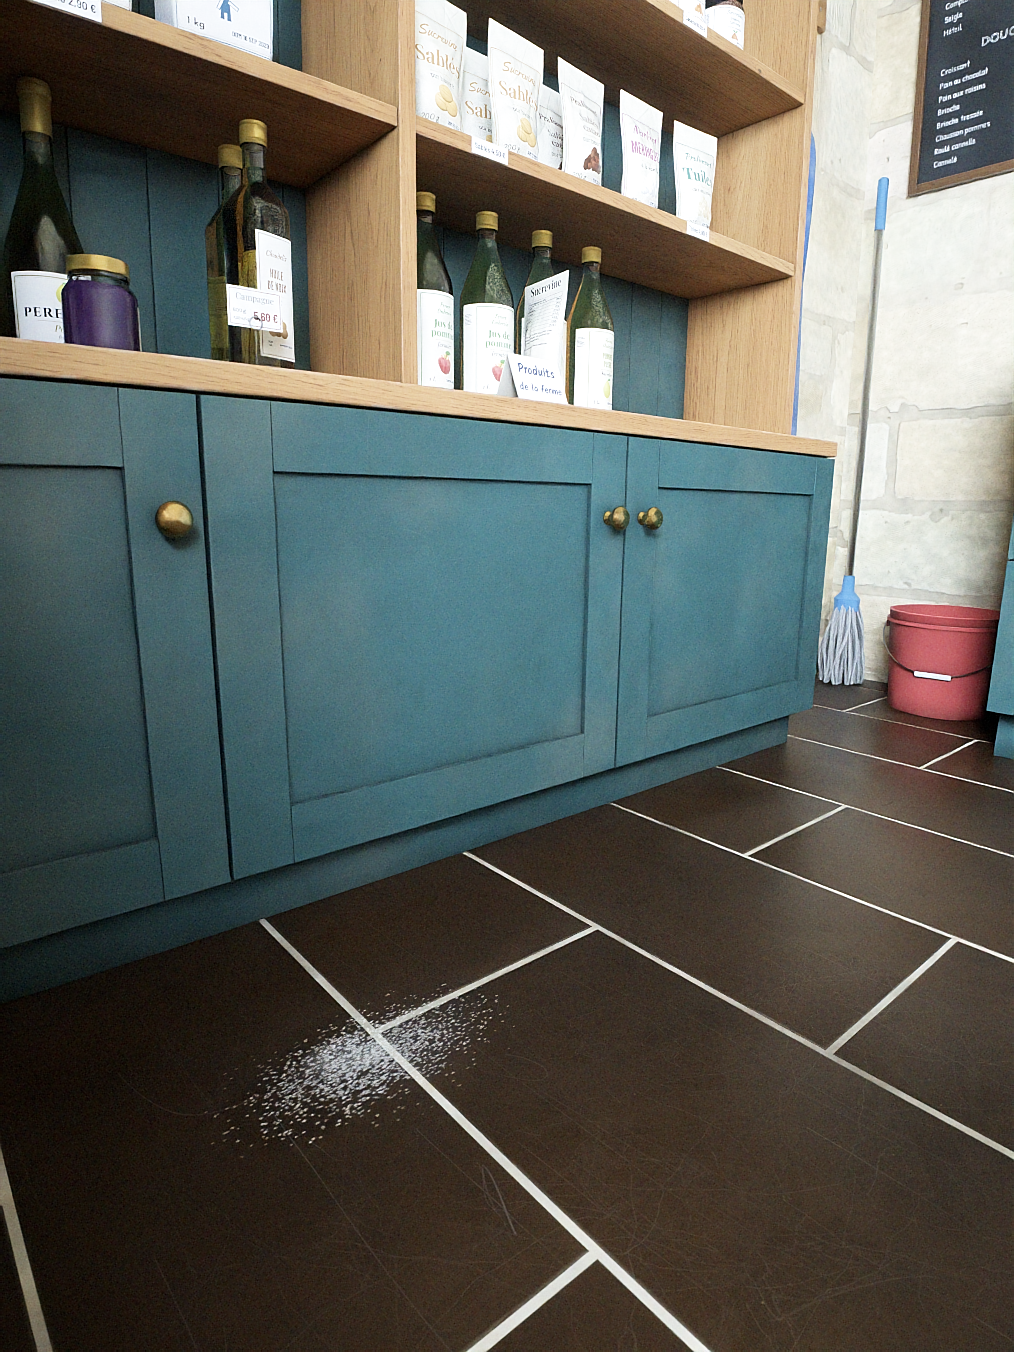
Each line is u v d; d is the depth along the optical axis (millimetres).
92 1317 450
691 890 1000
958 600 2063
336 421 820
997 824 1217
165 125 904
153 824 775
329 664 874
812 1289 476
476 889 998
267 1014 743
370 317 1012
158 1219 519
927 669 1835
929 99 1921
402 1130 604
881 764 1509
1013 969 823
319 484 829
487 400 938
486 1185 554
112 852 746
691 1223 524
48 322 815
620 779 1308
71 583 690
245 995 771
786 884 1018
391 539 898
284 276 880
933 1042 709
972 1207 533
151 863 773
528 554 1038
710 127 1519
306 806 877
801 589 1510
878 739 1676
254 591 795
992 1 1778
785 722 1635
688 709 1320
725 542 1321
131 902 766
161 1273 480
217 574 767
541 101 1199
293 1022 732
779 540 1429
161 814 771
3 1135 585
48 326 816
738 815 1250
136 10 924
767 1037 717
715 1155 582
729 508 1312
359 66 958
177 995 768
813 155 1701
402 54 895
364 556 879
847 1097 641
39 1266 481
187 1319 452
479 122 1120
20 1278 473
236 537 773
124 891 760
